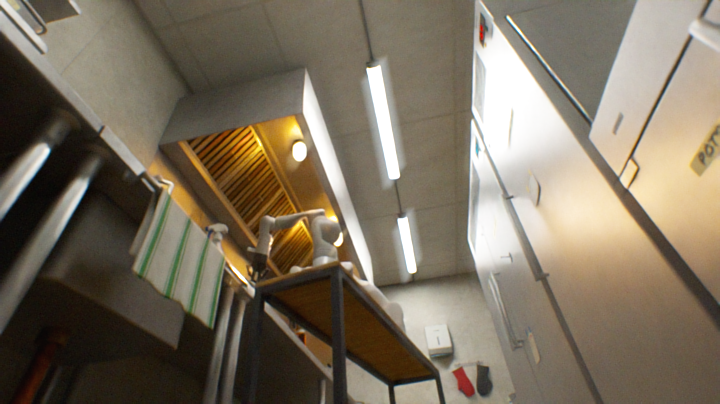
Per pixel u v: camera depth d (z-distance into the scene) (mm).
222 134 2573
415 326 4841
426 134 3265
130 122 2089
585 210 1088
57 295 874
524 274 1806
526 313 1894
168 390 1988
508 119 1618
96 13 1988
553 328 1540
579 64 1272
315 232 1407
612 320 1053
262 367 2144
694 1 595
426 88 2915
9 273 658
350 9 2436
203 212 2685
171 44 2552
